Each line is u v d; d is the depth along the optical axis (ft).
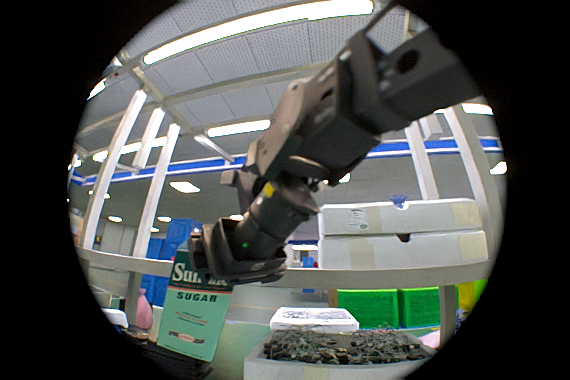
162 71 6.628
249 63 6.515
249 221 0.658
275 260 0.741
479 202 1.201
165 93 7.643
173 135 3.350
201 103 8.270
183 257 0.810
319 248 1.296
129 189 18.555
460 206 1.173
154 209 2.882
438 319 6.038
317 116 0.417
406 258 1.130
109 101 7.701
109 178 2.176
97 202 2.002
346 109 0.386
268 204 0.612
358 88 0.395
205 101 8.168
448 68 0.235
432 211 1.203
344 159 0.510
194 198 20.583
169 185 17.302
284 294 25.350
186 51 5.966
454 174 13.683
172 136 3.325
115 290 15.995
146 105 3.176
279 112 0.532
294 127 0.434
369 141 0.438
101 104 7.777
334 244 1.265
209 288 0.828
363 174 14.342
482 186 1.162
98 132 9.768
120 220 34.977
